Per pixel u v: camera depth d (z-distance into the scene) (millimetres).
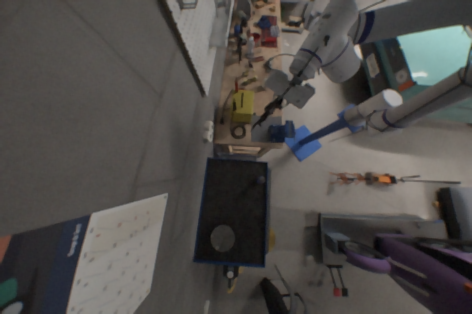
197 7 407
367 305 1319
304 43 337
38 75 111
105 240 189
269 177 781
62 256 137
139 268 264
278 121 934
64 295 137
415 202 1620
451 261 856
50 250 126
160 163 321
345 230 1358
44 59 113
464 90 370
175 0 286
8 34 89
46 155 122
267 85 428
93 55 156
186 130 457
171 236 401
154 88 277
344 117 972
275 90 430
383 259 949
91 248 169
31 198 113
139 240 262
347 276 1396
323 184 1669
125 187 223
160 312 352
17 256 102
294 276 1394
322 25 295
